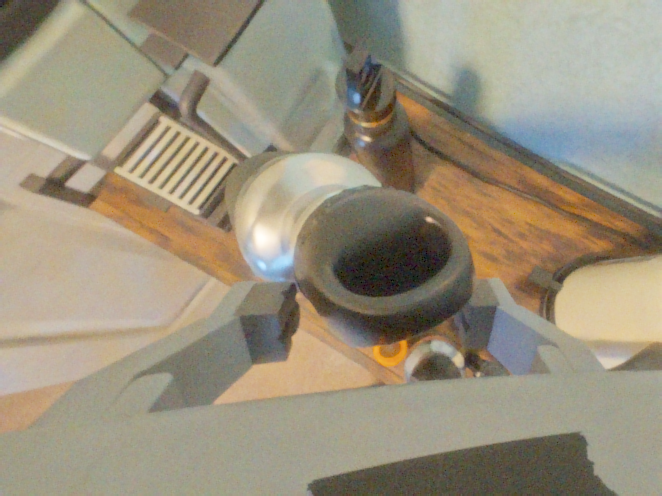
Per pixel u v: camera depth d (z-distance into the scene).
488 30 0.397
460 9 0.395
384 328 0.069
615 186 0.515
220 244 0.486
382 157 0.353
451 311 0.071
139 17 0.272
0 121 0.250
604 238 0.501
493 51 0.418
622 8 0.310
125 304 0.859
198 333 0.072
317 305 0.078
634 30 0.319
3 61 0.241
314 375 1.267
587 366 0.073
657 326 0.281
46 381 0.808
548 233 0.501
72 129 0.279
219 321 0.076
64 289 0.722
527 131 0.508
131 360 0.065
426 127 0.529
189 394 0.073
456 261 0.076
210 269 0.479
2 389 0.740
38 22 0.243
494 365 0.413
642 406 0.056
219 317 0.078
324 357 1.280
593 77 0.377
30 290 0.675
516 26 0.374
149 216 0.491
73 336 0.806
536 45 0.380
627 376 0.063
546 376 0.060
